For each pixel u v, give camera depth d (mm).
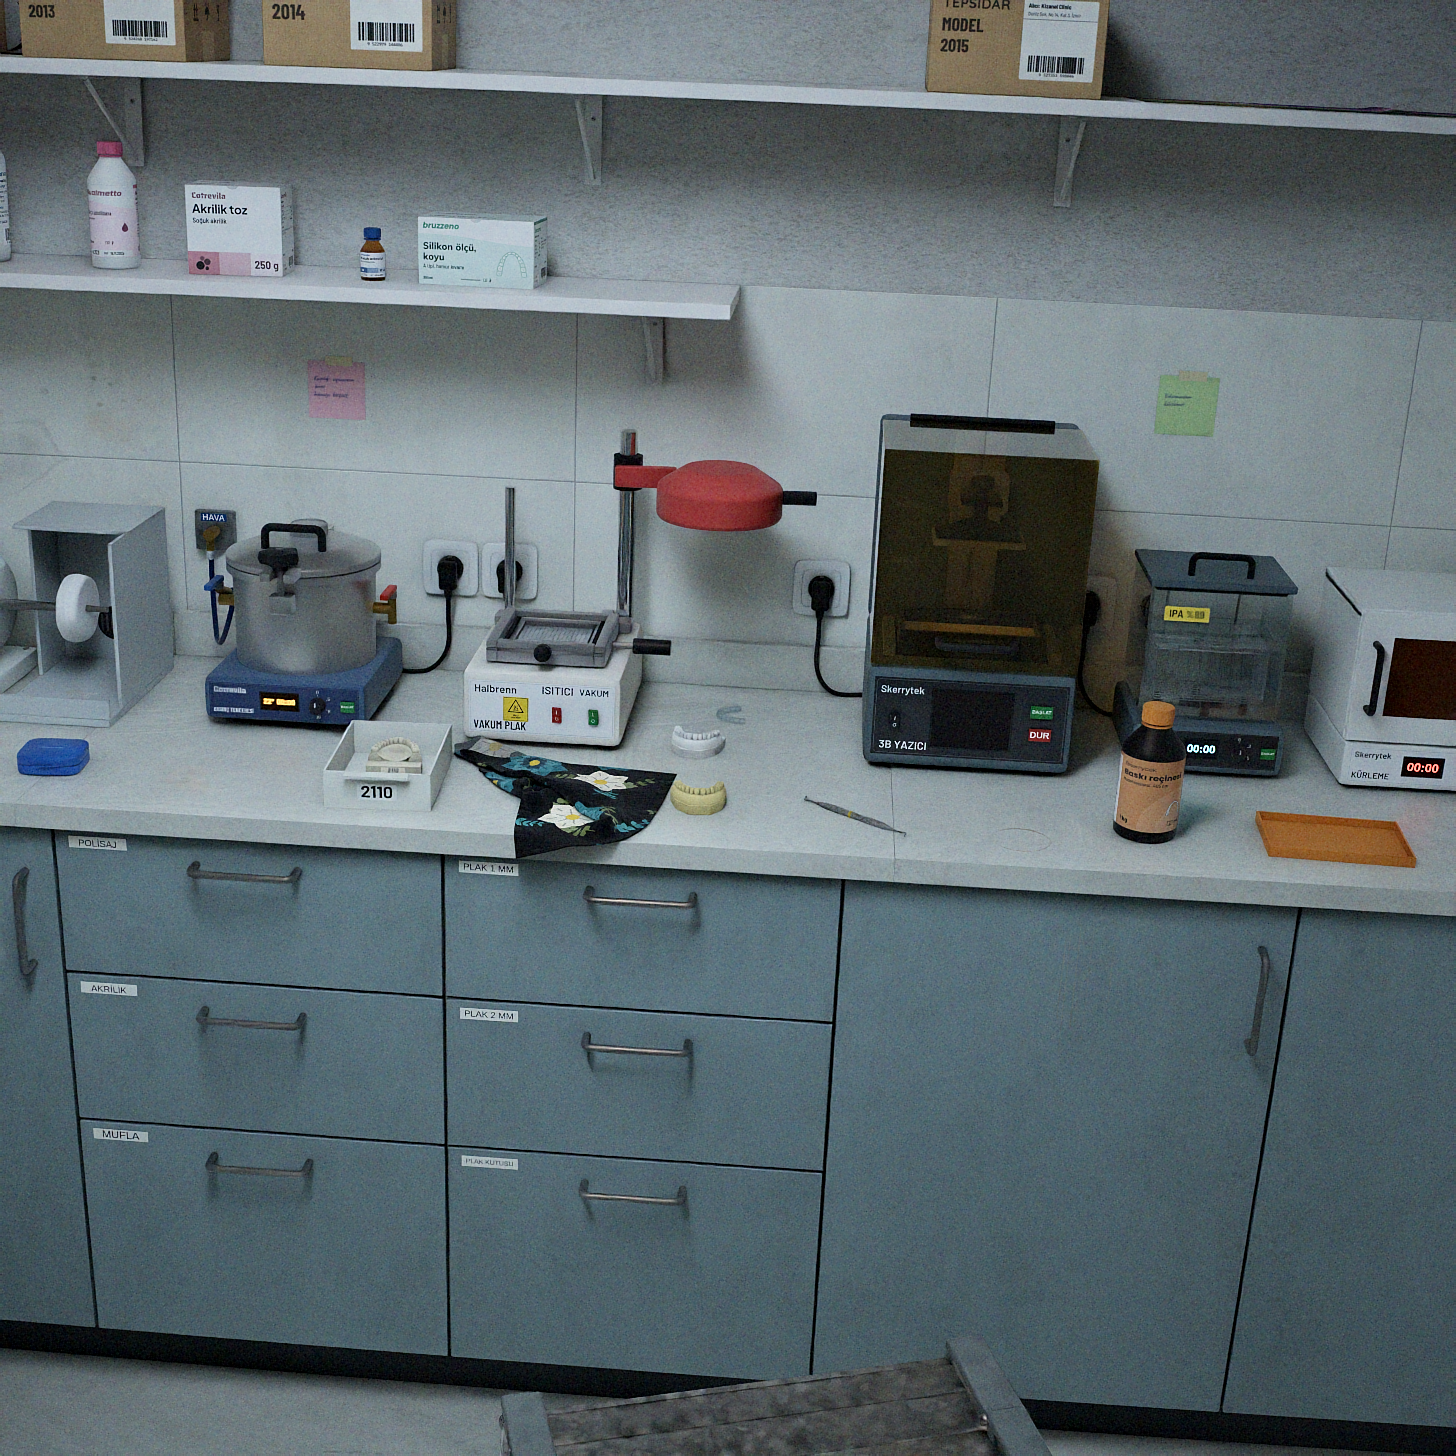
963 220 2722
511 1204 2586
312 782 2523
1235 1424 2710
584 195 2744
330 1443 2649
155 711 2754
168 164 2767
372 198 2765
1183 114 2425
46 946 2501
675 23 2659
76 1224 2644
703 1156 2542
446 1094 2554
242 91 2726
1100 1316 2586
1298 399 2775
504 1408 1587
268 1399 2728
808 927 2421
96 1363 2784
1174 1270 2555
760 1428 1602
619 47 2674
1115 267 2730
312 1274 2646
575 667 2664
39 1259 2668
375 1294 2650
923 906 2402
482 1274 2627
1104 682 2915
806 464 2853
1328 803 2594
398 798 2440
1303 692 2900
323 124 2734
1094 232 2716
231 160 2759
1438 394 2759
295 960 2484
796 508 2876
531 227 2604
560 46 2678
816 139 2698
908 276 2753
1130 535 2857
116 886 2465
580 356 2821
